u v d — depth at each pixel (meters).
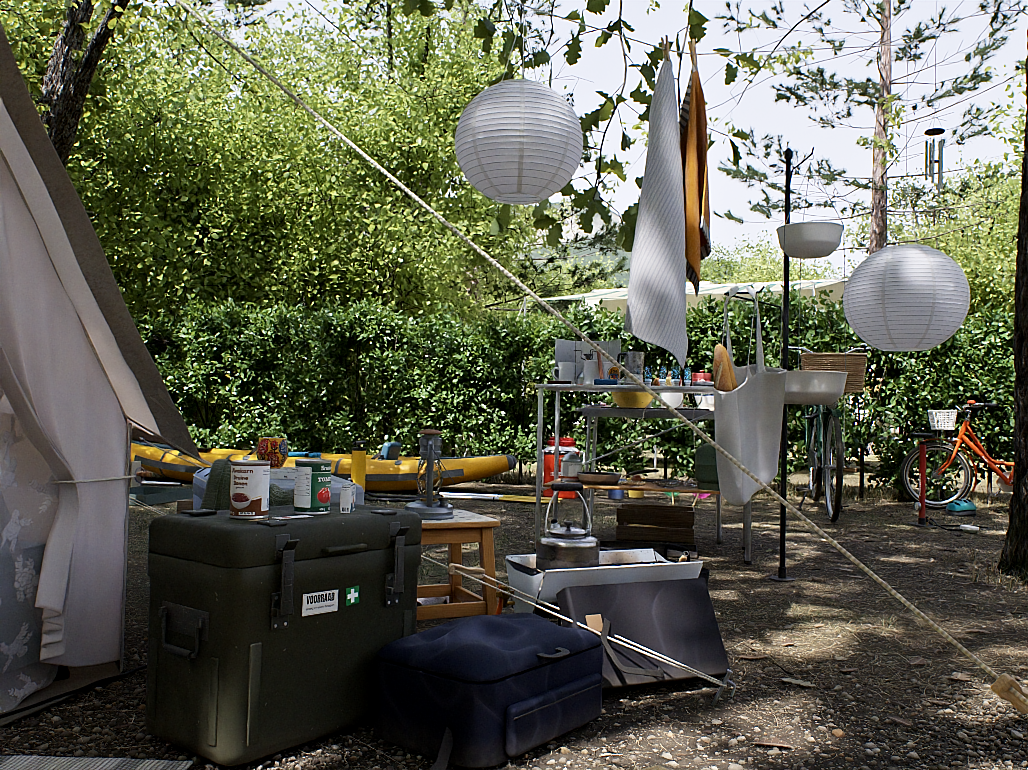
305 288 11.555
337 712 1.732
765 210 19.012
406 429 8.283
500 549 4.152
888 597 3.296
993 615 3.031
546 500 6.561
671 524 4.636
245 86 10.898
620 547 4.361
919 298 2.878
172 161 11.520
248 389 8.776
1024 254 3.881
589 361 4.272
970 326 7.687
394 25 12.368
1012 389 7.183
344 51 12.011
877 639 2.650
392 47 13.276
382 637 1.825
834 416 5.585
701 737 1.796
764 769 1.642
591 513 4.985
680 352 2.290
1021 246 3.914
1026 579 3.656
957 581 3.675
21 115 1.678
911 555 4.366
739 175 16.606
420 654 1.694
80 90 8.237
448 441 8.242
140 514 5.262
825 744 1.780
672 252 2.302
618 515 4.689
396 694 1.703
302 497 1.836
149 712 1.692
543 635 1.804
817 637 2.662
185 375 8.844
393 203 13.370
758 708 1.988
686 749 1.731
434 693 1.644
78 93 8.247
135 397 2.084
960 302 2.909
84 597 1.993
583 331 8.126
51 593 1.862
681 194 2.356
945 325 2.916
